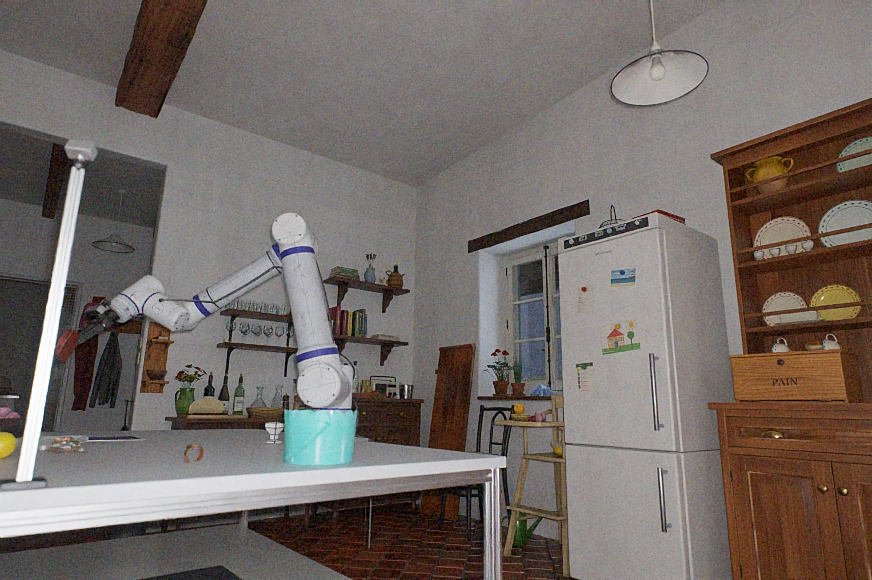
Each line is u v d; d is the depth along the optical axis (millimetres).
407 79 3785
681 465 2296
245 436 2259
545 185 4052
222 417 3478
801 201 2624
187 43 3181
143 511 937
